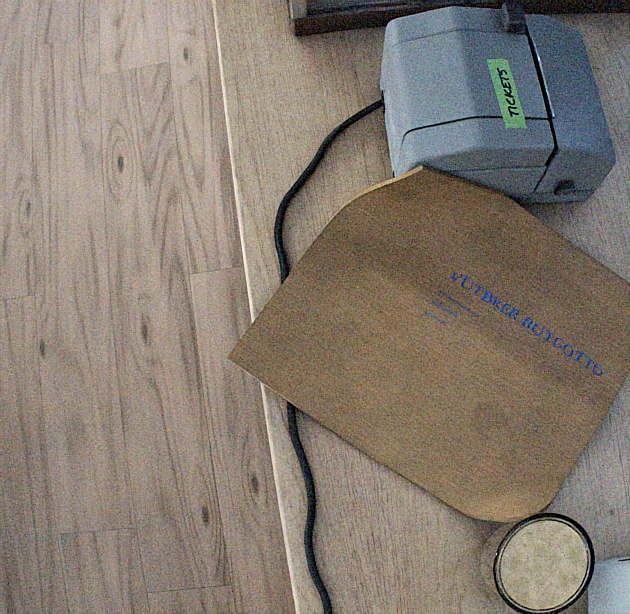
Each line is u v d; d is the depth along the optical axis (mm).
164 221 1709
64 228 1709
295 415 680
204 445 1571
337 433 670
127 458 1564
